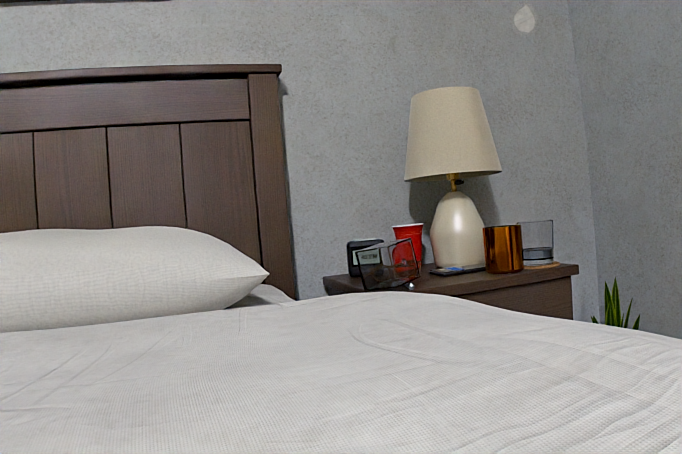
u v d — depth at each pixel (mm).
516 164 1455
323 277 1226
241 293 681
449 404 156
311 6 1269
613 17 1375
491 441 135
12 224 987
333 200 1273
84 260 617
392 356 212
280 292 1010
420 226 1220
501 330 220
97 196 1048
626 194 1410
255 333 328
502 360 179
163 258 647
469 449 134
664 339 179
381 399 166
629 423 128
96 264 618
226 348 292
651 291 1342
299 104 1252
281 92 1238
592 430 130
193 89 1113
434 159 1111
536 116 1486
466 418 147
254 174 1159
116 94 1058
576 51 1542
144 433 152
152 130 1089
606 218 1495
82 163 1039
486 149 1118
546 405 145
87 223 1039
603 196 1500
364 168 1302
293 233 1238
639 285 1384
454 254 1149
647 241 1347
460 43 1408
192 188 1115
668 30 1201
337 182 1277
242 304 797
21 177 996
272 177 1160
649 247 1341
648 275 1350
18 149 995
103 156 1054
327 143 1272
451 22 1401
